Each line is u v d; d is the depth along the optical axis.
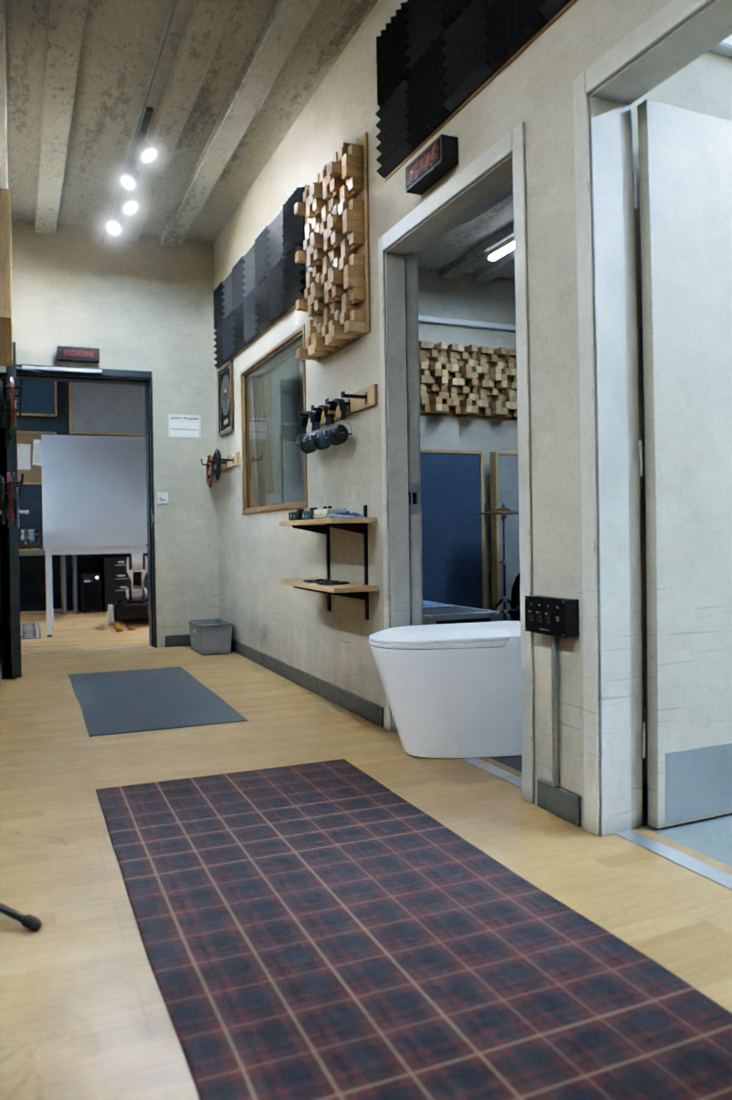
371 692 3.778
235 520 6.051
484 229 6.376
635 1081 1.239
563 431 2.422
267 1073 1.278
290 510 4.838
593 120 2.269
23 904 1.902
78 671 5.297
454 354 7.287
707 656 2.382
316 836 2.315
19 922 1.811
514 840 2.275
